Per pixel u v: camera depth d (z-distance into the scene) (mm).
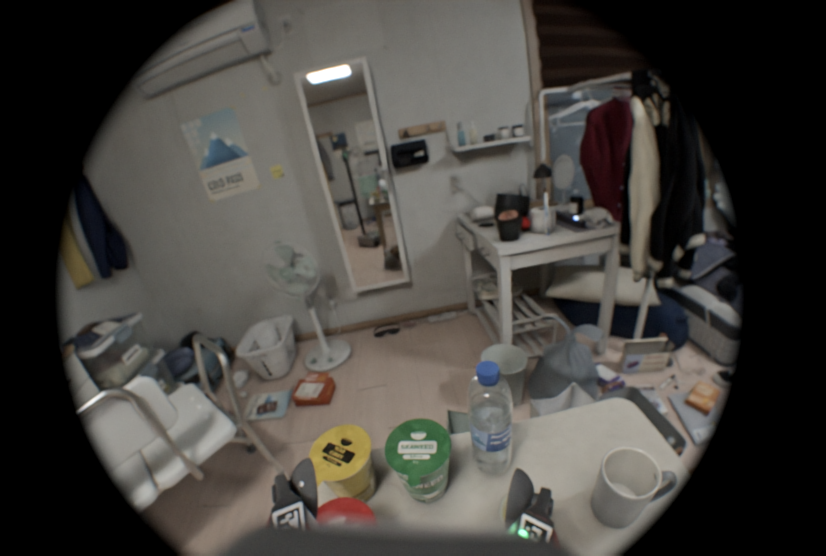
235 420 1204
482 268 2171
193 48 1304
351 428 480
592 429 495
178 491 1267
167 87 1480
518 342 1758
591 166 1309
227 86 1568
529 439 509
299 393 1668
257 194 1854
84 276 1493
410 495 452
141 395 694
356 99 1556
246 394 1851
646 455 344
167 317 2194
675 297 1570
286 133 1712
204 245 1972
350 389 1750
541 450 485
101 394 596
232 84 1567
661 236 1010
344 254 1935
